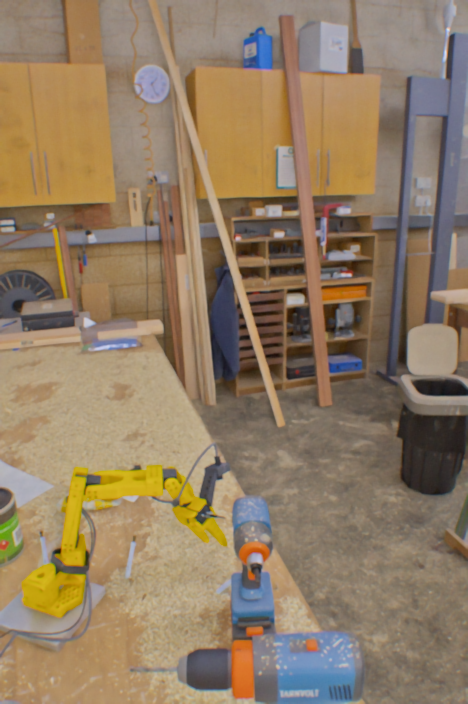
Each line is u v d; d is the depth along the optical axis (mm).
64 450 1498
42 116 3109
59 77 3069
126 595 961
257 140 3531
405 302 4673
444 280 4136
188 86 3503
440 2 3907
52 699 758
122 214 3730
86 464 1421
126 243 3803
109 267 3821
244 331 3906
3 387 1985
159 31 3294
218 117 3410
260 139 3535
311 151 3664
